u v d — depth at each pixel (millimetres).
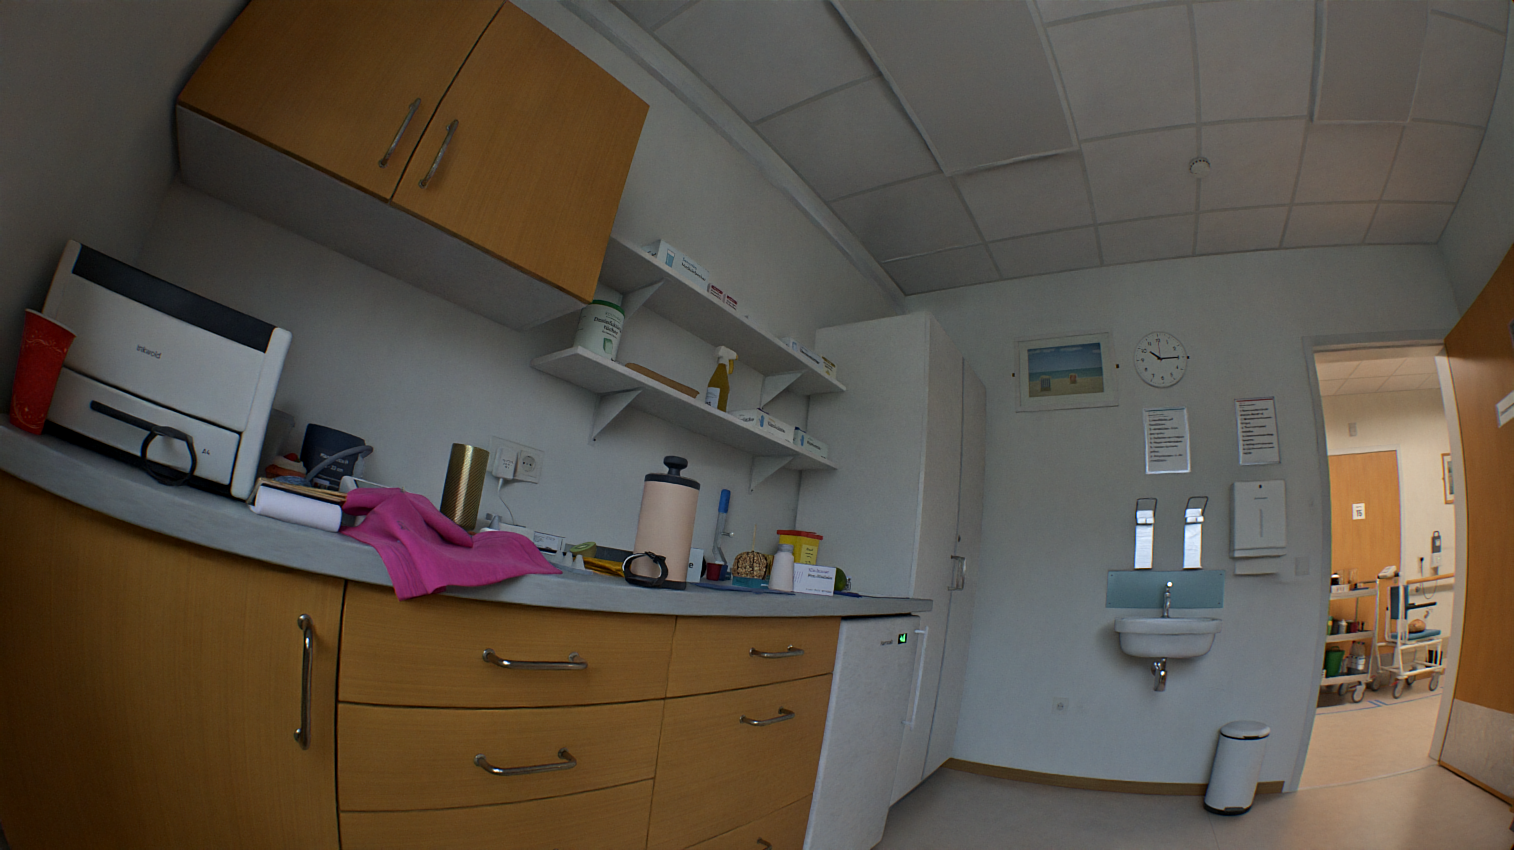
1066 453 2376
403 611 498
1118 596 2018
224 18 425
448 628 537
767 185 2124
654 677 772
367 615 464
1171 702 1692
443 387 1102
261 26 482
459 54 795
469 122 828
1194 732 1564
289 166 610
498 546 664
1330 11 559
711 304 1510
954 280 2939
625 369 1242
